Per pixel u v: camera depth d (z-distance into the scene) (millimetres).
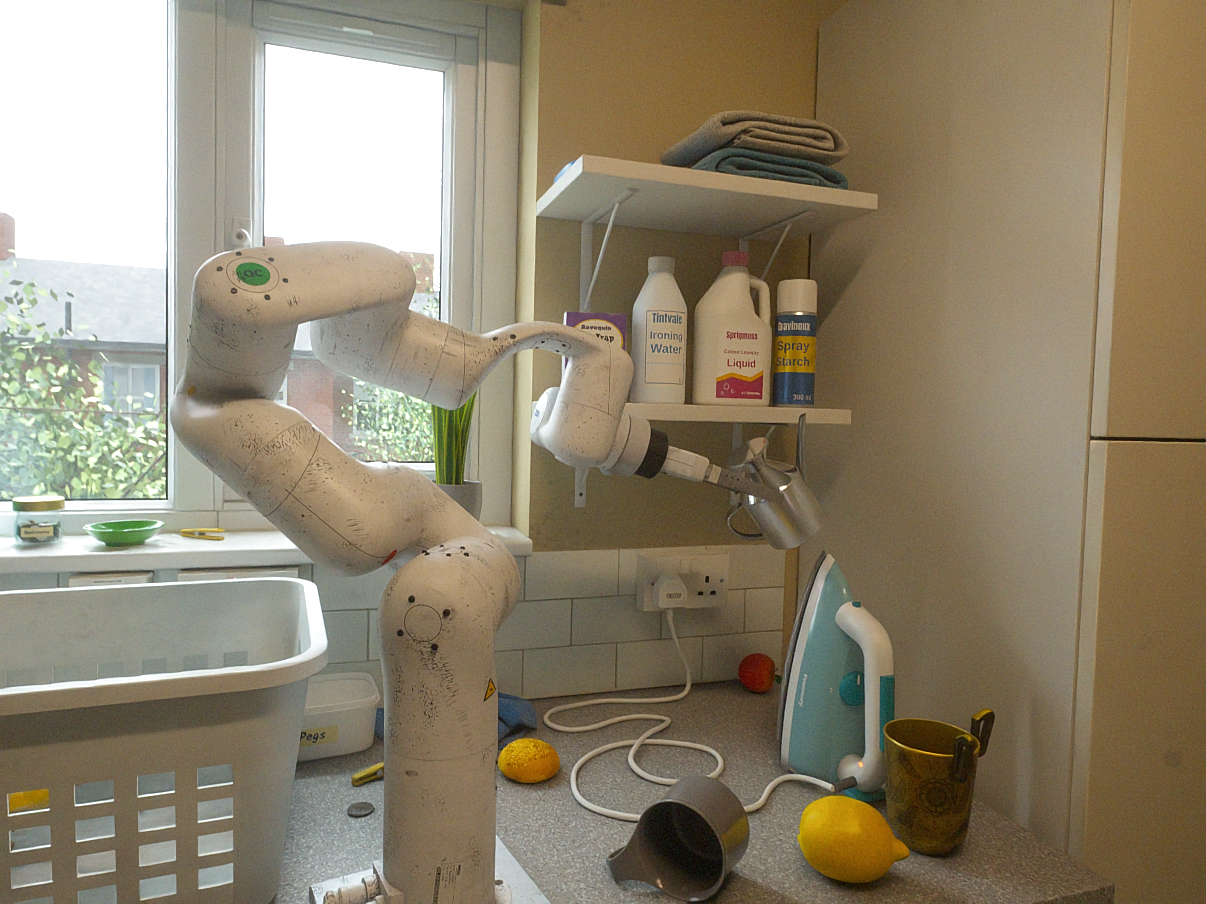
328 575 1101
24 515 1018
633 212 1136
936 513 1032
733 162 1057
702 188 1005
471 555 664
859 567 1183
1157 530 835
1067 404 847
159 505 1165
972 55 981
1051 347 867
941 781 782
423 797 622
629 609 1250
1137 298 809
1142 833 851
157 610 896
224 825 645
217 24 1144
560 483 1210
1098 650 816
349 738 996
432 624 607
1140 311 811
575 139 1190
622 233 1221
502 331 812
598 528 1233
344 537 627
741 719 1151
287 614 933
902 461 1095
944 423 1020
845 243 1225
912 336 1079
